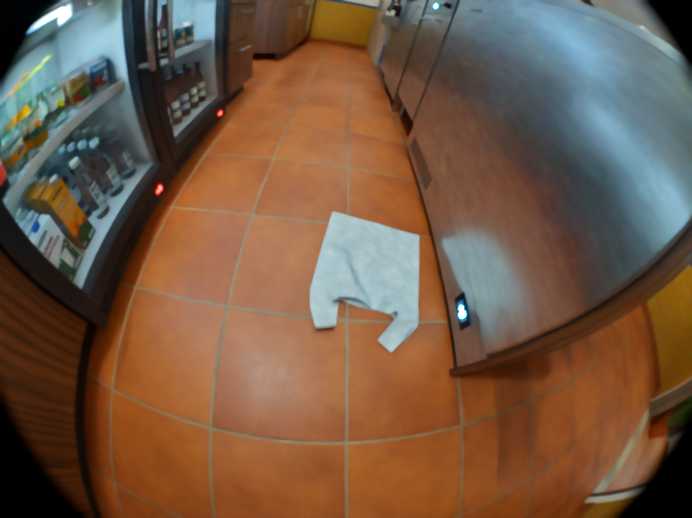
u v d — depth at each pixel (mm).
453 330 623
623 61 97
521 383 576
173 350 464
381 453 426
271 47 1818
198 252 641
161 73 439
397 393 529
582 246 260
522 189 412
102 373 338
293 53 2315
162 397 382
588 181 245
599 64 153
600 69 156
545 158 342
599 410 481
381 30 2090
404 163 1127
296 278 667
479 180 568
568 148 282
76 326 280
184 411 383
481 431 475
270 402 460
